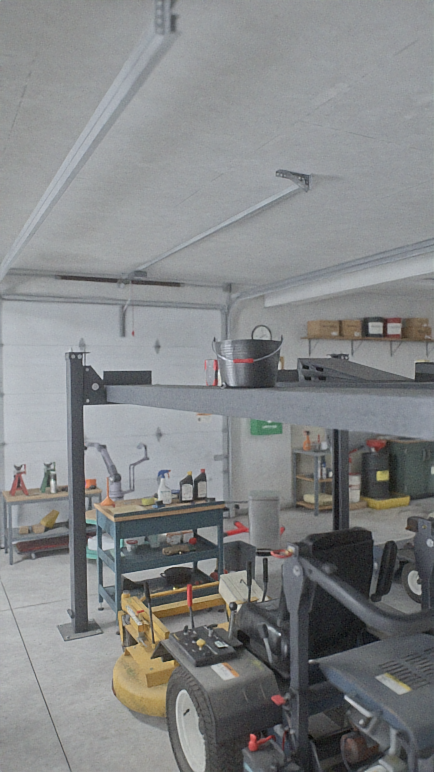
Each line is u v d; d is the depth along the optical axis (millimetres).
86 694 3269
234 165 3268
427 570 2367
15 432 6175
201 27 1947
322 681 2217
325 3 1822
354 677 1980
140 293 6872
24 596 4775
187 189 3681
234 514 7475
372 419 1669
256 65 2199
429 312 9066
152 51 1633
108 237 4918
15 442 6175
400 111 2598
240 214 4117
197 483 4567
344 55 2131
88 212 4159
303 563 2028
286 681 2497
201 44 2051
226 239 5056
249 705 2218
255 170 3352
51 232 4711
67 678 3448
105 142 2914
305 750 2085
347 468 5158
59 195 2899
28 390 6235
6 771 2604
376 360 8565
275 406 2136
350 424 1757
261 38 2017
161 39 1569
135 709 2980
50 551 6030
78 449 4054
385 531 6634
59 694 3269
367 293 8460
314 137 2887
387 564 2487
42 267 6197
